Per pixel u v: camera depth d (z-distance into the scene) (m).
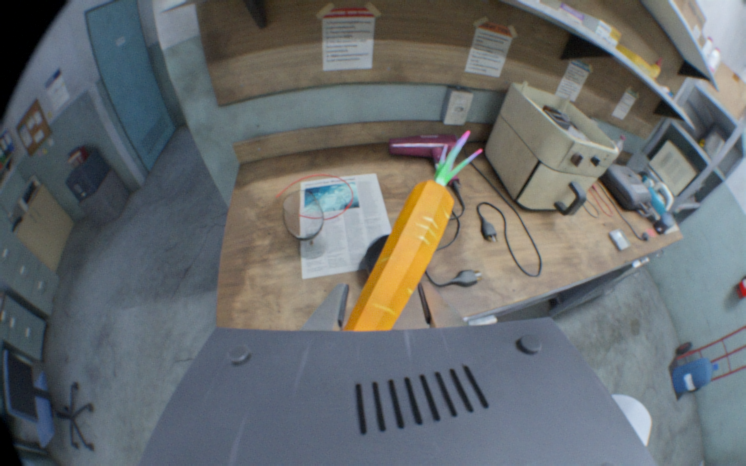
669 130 0.918
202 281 1.302
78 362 0.719
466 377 0.051
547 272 0.580
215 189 1.690
